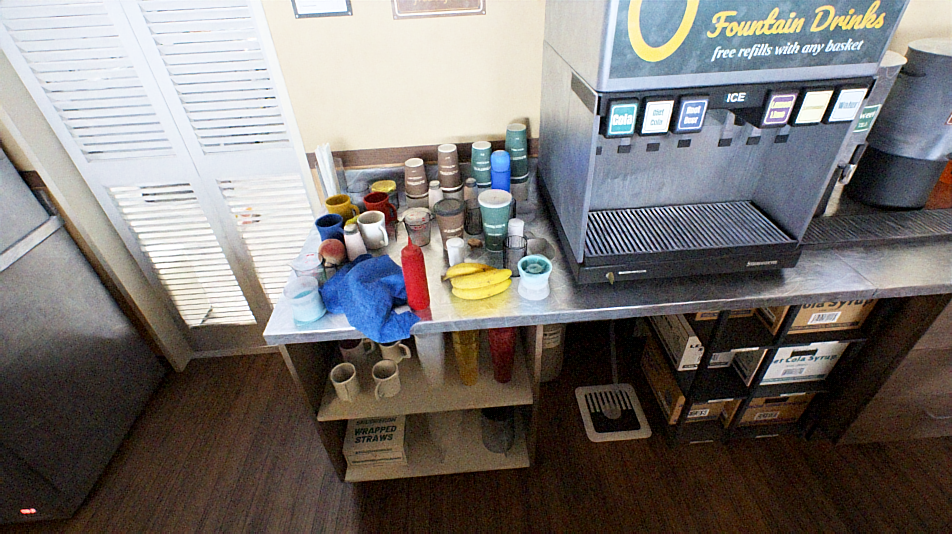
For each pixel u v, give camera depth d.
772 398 1.618
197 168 1.645
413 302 1.083
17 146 1.449
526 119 1.508
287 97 1.408
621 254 1.085
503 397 1.355
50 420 1.508
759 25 0.806
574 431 1.787
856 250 1.223
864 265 1.169
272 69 1.357
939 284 1.103
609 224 1.198
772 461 1.654
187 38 1.403
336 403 1.363
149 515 1.589
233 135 3.788
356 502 1.596
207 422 1.892
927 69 1.185
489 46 1.364
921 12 1.388
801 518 1.493
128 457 1.775
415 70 1.391
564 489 1.603
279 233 3.112
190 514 1.586
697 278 1.155
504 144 1.549
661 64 0.836
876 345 1.391
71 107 1.508
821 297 1.103
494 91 1.446
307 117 1.456
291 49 1.333
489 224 1.227
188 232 3.175
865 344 1.402
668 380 1.709
